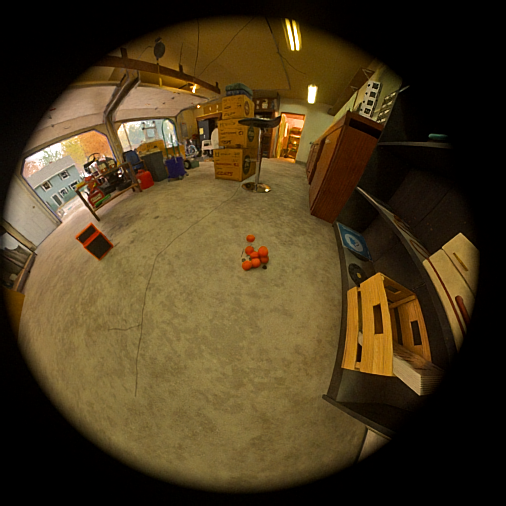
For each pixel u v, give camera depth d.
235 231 0.766
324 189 0.737
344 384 0.184
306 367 0.299
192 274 0.562
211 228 0.783
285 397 0.231
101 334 0.292
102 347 0.256
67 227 1.011
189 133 3.919
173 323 0.406
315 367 0.292
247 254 0.637
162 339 0.356
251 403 0.225
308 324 0.413
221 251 0.658
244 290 0.520
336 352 0.315
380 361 0.120
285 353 0.345
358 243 0.643
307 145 2.997
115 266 0.555
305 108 1.963
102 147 7.568
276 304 0.479
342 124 0.341
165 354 0.319
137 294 0.464
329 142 0.602
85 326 0.282
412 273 0.224
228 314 0.450
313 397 0.212
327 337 0.365
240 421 0.177
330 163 0.586
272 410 0.201
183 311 0.444
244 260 0.618
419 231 0.205
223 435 0.135
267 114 2.626
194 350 0.348
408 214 0.272
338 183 0.638
